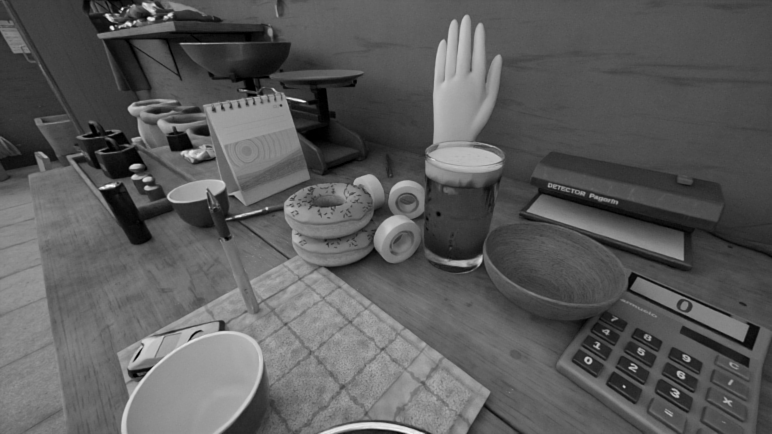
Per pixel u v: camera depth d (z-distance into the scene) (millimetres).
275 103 483
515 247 322
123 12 1094
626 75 390
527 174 531
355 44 673
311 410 202
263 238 394
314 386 216
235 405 199
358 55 680
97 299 301
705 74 345
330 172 589
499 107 516
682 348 230
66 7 1953
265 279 316
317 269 329
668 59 359
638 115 399
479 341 252
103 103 2232
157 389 177
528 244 323
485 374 227
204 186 436
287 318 270
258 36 915
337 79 493
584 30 400
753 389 203
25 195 2472
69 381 227
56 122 2814
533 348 246
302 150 582
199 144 768
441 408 202
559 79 441
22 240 1893
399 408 203
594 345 231
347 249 315
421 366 229
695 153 377
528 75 467
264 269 337
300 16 755
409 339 249
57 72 2015
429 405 204
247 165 458
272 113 481
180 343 232
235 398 203
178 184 528
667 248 339
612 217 399
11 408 1010
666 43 355
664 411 189
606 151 439
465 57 400
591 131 441
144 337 261
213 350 201
